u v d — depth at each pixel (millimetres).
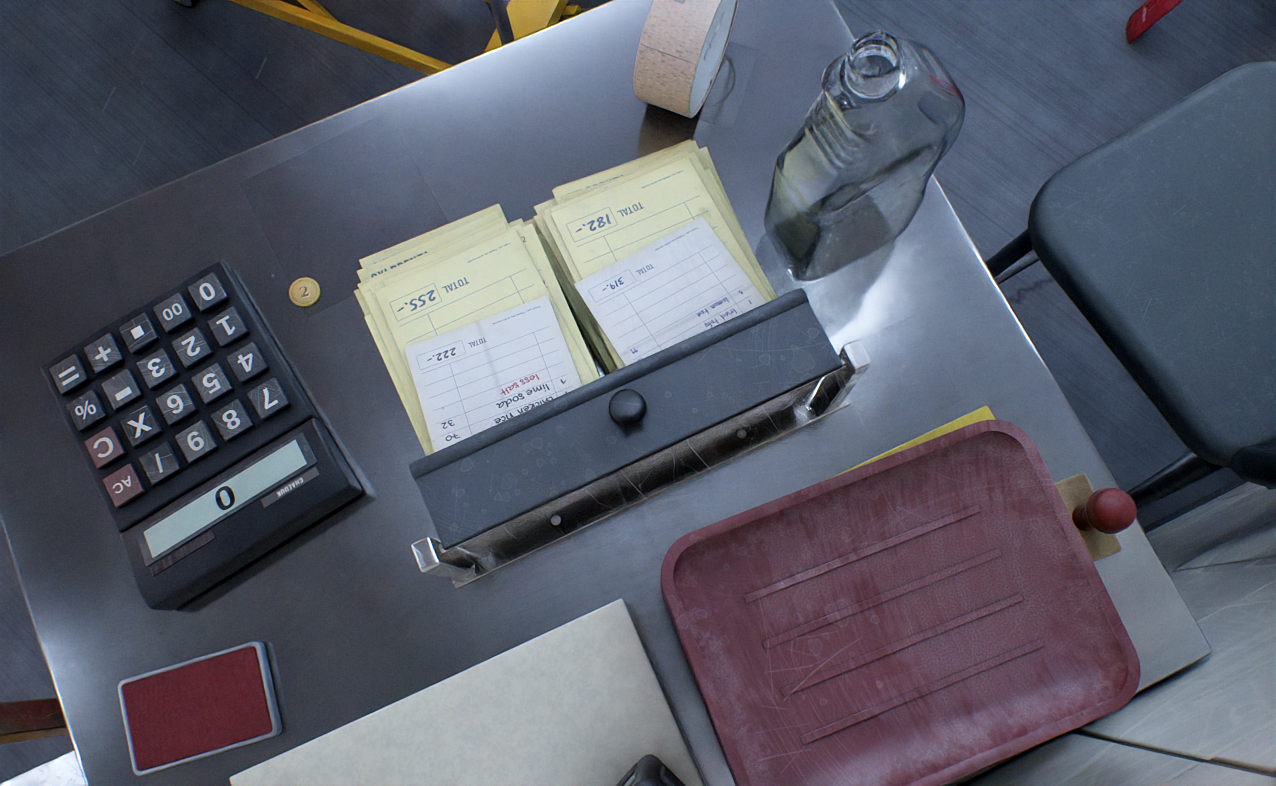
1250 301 1068
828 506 534
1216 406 1041
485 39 1920
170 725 661
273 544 689
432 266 718
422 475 610
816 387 724
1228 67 1904
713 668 511
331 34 1781
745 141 774
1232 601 836
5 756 1611
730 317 668
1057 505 526
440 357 680
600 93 784
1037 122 1876
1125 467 1722
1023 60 1907
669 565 519
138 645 685
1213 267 1077
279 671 681
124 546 678
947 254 752
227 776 665
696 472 709
